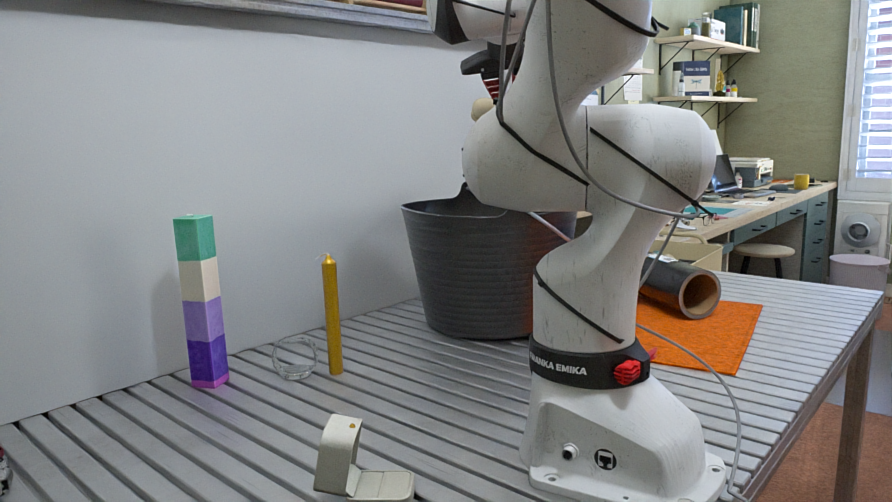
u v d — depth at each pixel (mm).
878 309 1311
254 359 1070
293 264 1172
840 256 3836
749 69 4501
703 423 797
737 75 4561
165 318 1001
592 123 626
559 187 634
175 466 731
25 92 825
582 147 619
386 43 1283
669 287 1201
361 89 1248
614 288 646
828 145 4249
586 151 653
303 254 1187
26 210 841
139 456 774
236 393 933
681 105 3723
